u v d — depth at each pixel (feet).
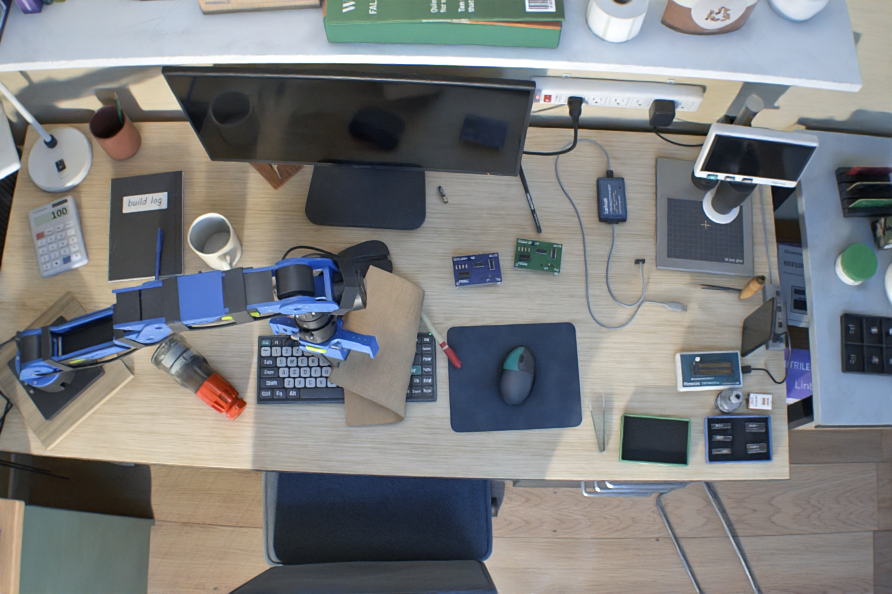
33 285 5.330
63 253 5.330
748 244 5.348
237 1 3.440
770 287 5.249
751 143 4.297
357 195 5.432
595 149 5.565
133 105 5.605
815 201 5.266
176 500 7.347
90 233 5.422
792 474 7.391
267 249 5.388
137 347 4.502
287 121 4.542
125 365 5.154
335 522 5.825
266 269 4.227
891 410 4.910
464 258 5.293
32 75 5.173
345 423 5.105
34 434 5.077
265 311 4.257
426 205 5.462
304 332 4.536
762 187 5.501
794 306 6.822
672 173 5.473
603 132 5.598
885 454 7.426
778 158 4.378
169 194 5.443
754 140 4.277
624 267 5.355
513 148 4.694
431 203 5.466
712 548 7.227
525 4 3.302
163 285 4.213
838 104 5.233
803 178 5.308
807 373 6.686
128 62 3.503
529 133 5.594
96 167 5.544
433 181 5.505
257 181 5.509
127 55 3.474
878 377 4.965
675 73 3.489
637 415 5.067
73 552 5.380
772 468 5.022
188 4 3.537
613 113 5.578
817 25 3.519
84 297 5.308
